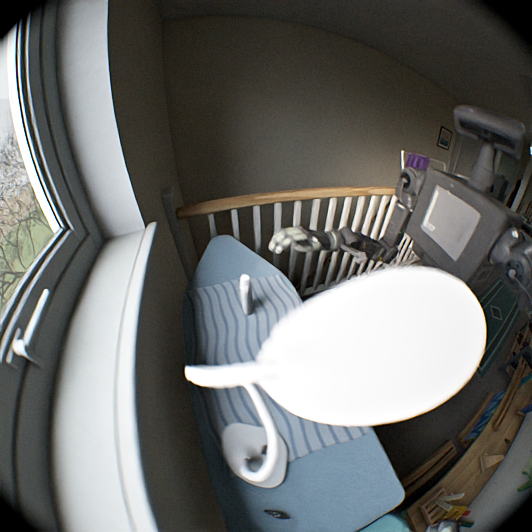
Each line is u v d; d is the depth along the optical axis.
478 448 0.368
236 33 0.846
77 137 0.300
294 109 1.451
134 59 0.356
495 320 1.319
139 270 0.405
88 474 0.103
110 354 0.251
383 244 0.719
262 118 1.448
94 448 0.136
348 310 0.134
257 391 0.251
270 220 2.204
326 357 0.118
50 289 0.255
